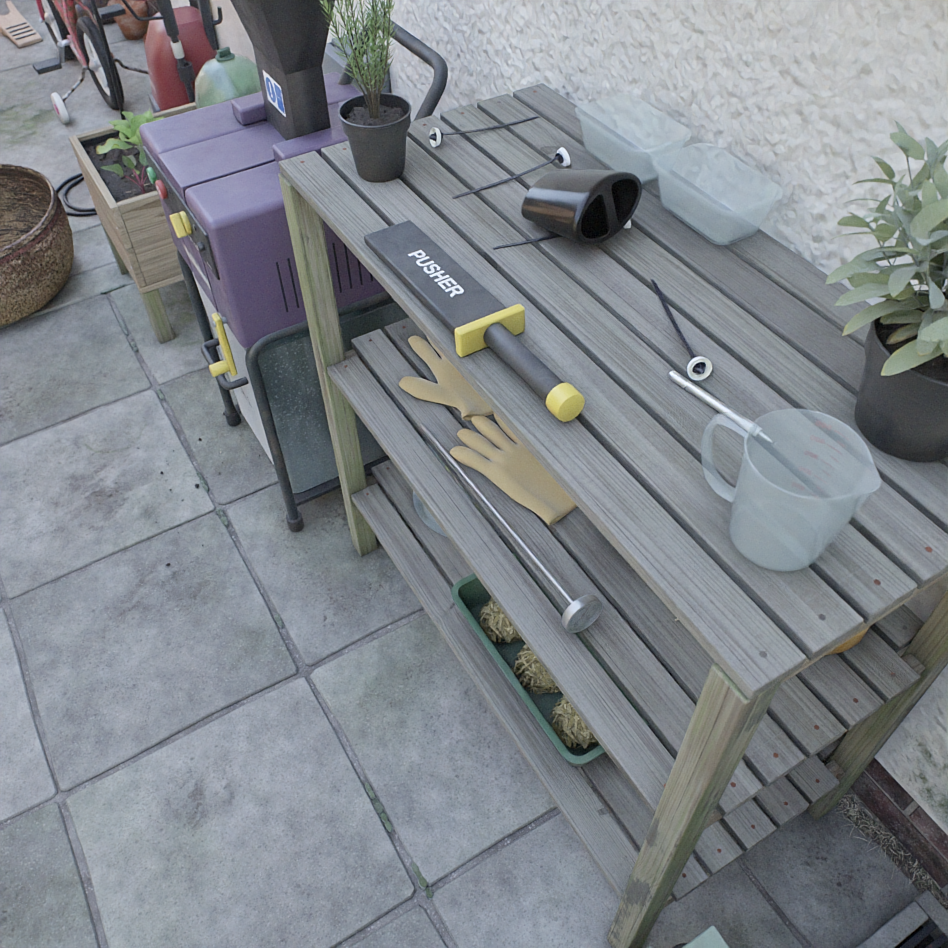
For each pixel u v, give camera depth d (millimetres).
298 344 1564
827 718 992
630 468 805
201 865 1397
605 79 1247
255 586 1754
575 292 970
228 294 1394
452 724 1551
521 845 1411
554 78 1352
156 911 1352
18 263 2177
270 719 1564
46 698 1598
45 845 1423
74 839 1433
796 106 975
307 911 1348
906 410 749
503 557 1151
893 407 758
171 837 1428
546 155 1174
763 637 678
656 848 958
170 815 1452
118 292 2414
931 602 1103
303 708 1577
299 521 1823
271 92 1420
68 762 1516
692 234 1041
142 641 1675
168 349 2248
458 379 1365
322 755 1517
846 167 951
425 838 1420
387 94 1117
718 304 952
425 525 1595
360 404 1348
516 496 1205
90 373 2194
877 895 1346
